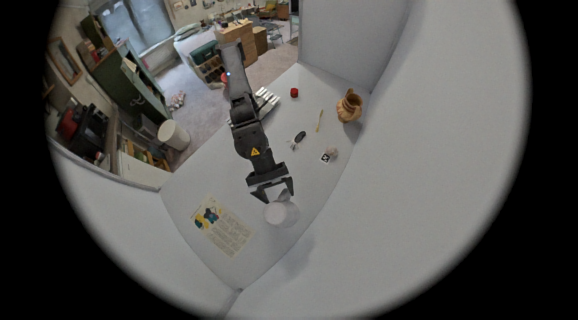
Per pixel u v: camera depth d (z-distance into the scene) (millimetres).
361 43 704
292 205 236
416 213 62
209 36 2267
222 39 1786
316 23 815
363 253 73
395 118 290
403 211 83
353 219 173
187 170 488
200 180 464
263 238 302
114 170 238
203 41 2103
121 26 1178
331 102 803
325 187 460
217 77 2077
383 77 647
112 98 697
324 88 894
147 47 2004
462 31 75
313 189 459
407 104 250
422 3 246
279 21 4497
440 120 110
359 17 609
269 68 2308
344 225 180
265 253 250
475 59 52
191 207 355
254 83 2037
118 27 1118
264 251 256
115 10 874
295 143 611
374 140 370
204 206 374
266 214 198
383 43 607
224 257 208
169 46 2536
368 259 56
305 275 92
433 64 169
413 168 123
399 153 189
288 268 148
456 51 94
